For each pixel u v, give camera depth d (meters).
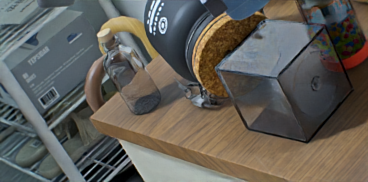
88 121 1.671
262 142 0.737
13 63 1.485
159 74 0.932
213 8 0.497
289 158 0.701
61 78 1.530
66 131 1.713
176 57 0.801
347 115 0.714
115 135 0.901
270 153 0.718
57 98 1.532
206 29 0.766
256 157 0.723
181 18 0.784
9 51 1.394
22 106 1.428
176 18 0.787
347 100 0.732
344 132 0.696
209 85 0.788
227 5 0.543
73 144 1.691
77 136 1.714
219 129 0.785
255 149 0.733
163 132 0.826
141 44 1.597
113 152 1.893
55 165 1.650
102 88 1.825
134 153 0.931
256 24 0.777
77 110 1.776
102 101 1.111
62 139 1.965
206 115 0.816
